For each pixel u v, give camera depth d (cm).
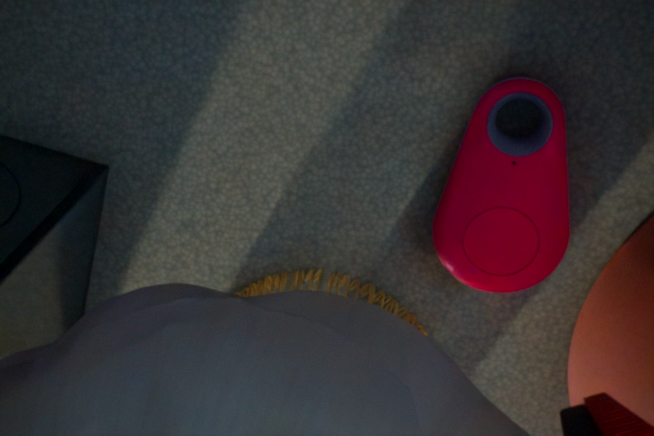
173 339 5.9
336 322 6.1
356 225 22.9
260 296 6.6
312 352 5.7
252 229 23.3
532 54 20.7
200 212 23.4
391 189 22.4
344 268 23.4
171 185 23.2
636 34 20.2
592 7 20.1
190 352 5.8
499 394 24.3
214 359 5.7
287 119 22.1
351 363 5.7
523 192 20.8
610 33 20.3
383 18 20.8
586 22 20.3
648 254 21.2
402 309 23.6
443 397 5.8
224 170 22.8
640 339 20.6
